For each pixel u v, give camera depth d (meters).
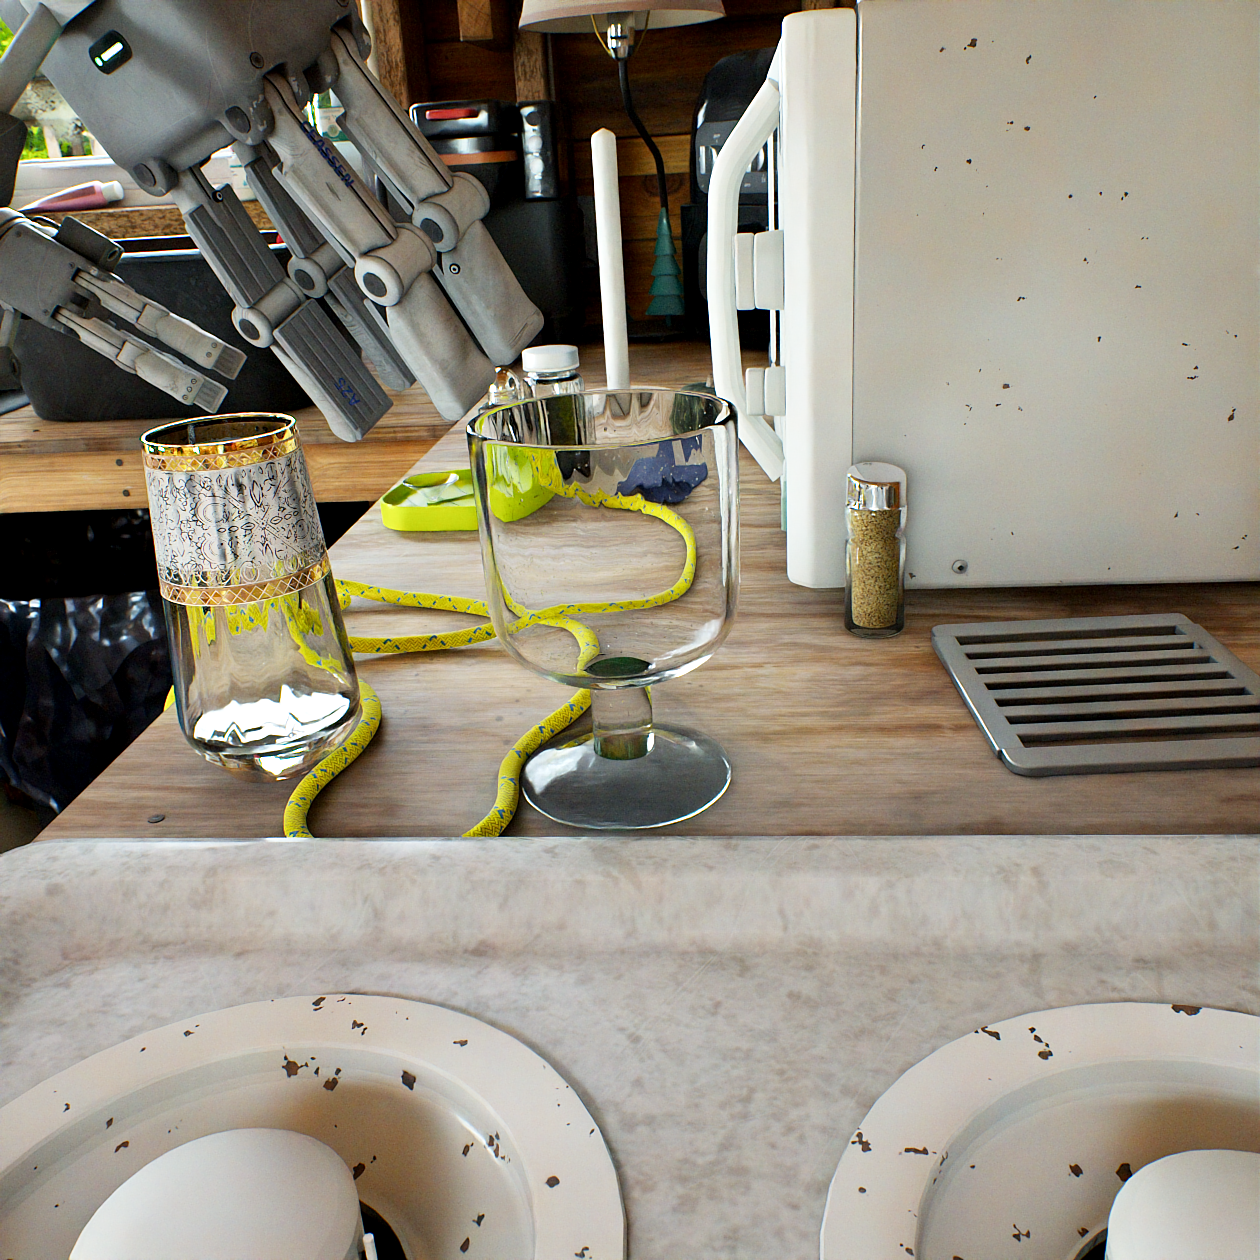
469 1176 0.313
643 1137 0.305
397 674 0.627
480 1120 0.320
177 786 0.526
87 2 0.314
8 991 0.373
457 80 1.877
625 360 1.208
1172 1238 0.251
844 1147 0.298
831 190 0.586
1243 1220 0.252
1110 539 0.639
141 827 0.495
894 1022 0.339
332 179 0.340
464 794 0.505
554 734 0.547
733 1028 0.340
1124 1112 0.318
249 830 0.487
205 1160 0.286
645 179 1.908
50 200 1.861
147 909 0.401
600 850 0.403
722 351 0.778
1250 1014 0.333
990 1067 0.316
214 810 0.504
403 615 0.708
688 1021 0.344
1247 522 0.629
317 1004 0.356
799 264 0.605
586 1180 0.289
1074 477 0.628
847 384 0.621
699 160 1.492
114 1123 0.327
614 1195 0.285
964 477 0.633
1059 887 0.374
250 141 0.333
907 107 0.569
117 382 1.304
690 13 1.527
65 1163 0.318
